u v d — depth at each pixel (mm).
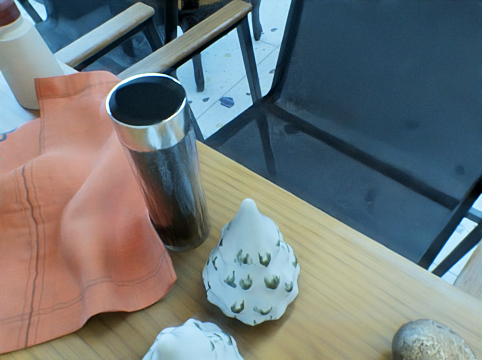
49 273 331
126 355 291
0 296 322
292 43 846
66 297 317
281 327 295
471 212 747
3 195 340
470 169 719
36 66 426
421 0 668
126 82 241
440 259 1110
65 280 325
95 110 428
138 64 656
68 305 313
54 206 357
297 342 289
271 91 930
